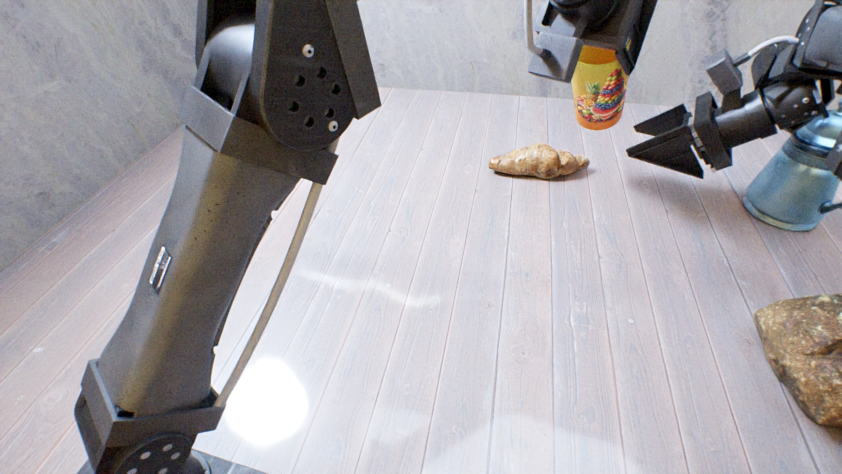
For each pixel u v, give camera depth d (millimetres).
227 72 237
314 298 546
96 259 606
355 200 695
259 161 244
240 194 251
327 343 496
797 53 481
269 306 296
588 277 562
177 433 295
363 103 260
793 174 586
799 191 588
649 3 474
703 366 463
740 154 774
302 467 396
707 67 528
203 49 254
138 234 645
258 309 534
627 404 434
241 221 262
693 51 844
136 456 277
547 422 422
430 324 513
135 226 659
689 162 583
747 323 503
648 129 656
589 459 396
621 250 598
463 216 660
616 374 459
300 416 432
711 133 540
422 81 992
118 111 752
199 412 301
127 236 642
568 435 413
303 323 517
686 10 802
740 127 541
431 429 420
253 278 573
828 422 389
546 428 418
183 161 260
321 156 268
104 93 721
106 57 717
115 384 273
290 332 508
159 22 816
